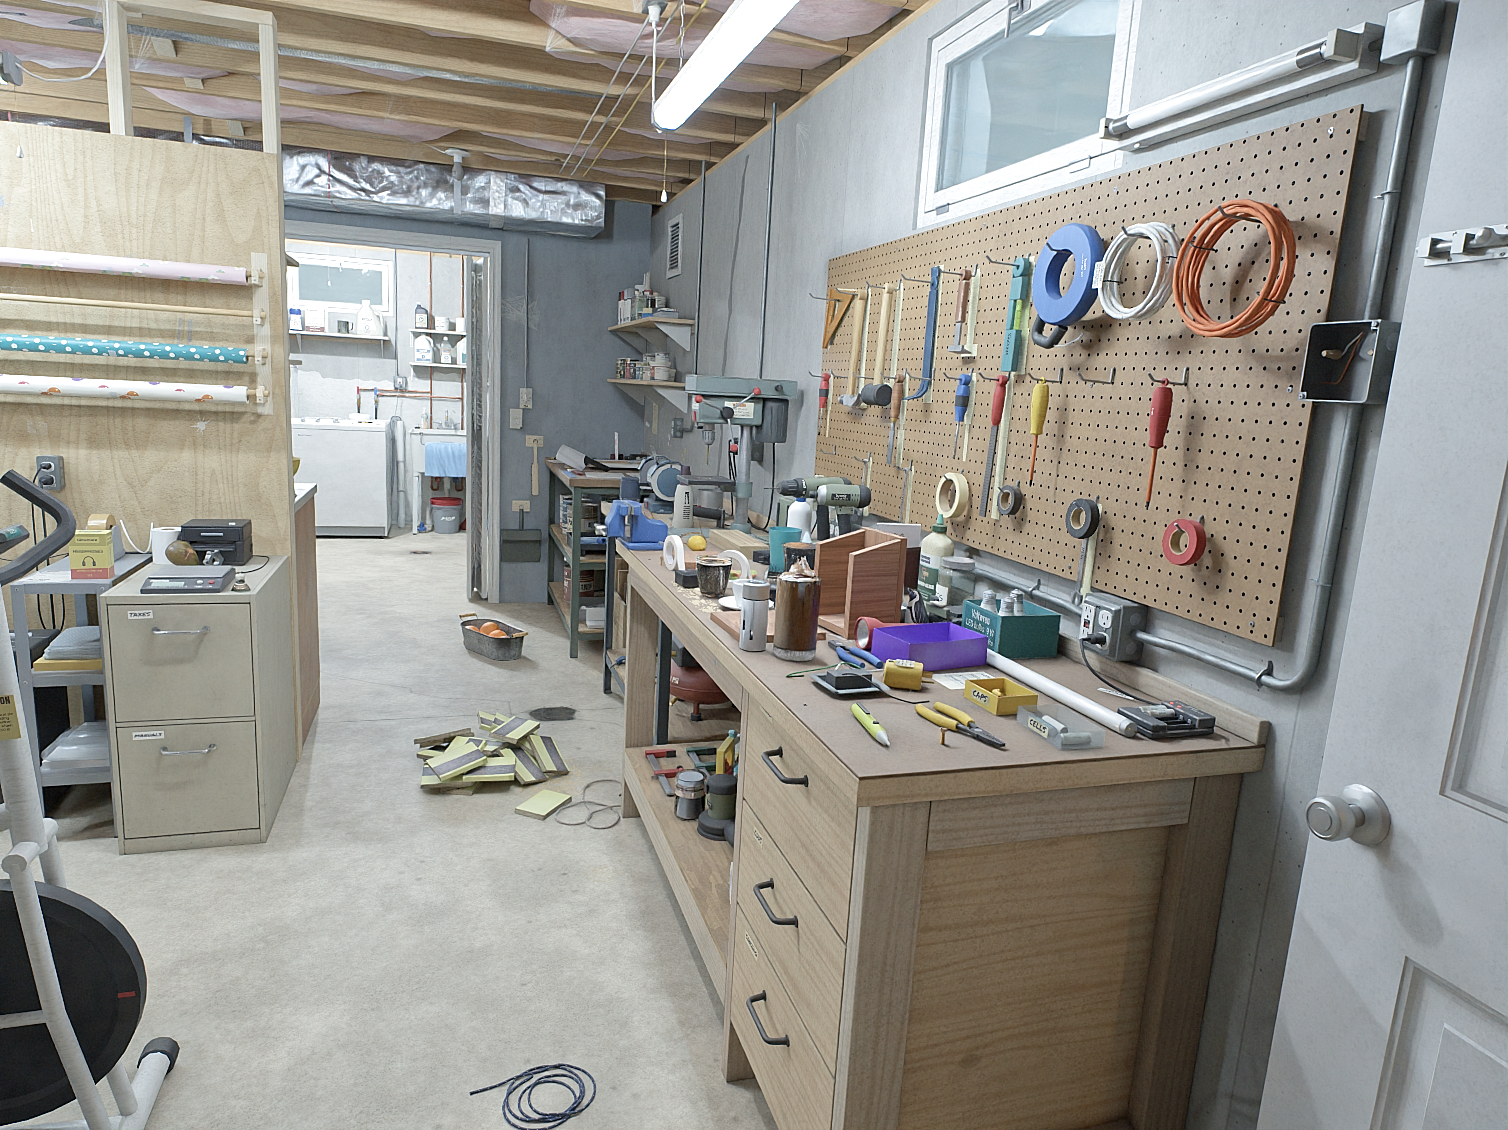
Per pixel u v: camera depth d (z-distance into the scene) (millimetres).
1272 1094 1209
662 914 2481
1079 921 1439
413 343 8172
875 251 2605
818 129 3065
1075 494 1779
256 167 2897
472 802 3063
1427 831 1016
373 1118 1753
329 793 3068
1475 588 968
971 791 1245
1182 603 1521
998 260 2024
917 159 2421
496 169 4873
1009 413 1986
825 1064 1395
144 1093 1708
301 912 2396
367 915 2399
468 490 5616
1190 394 1503
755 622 1712
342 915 2393
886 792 1205
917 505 2378
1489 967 956
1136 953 1489
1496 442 948
